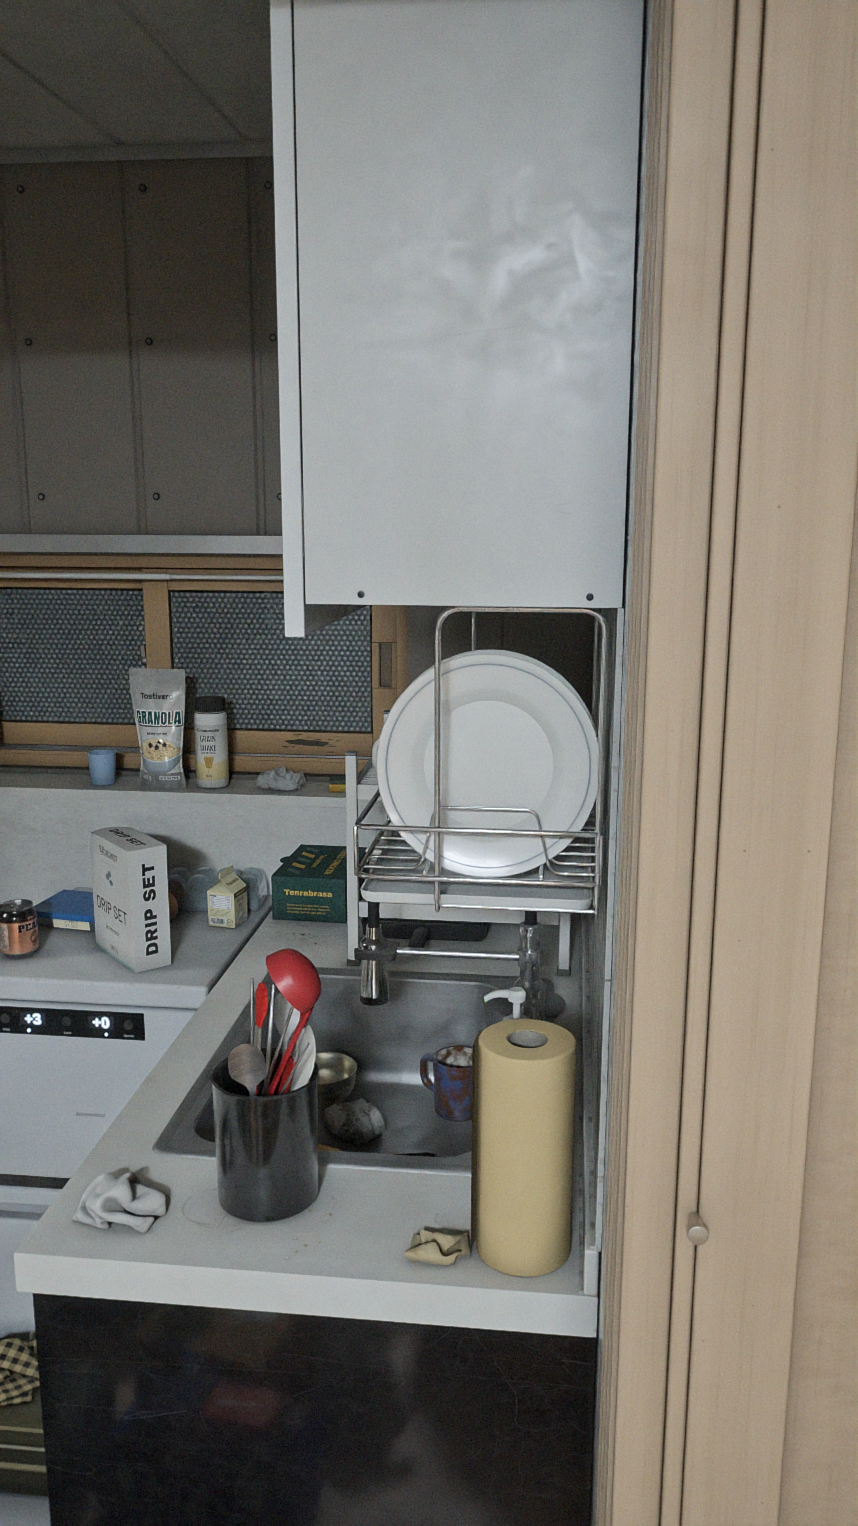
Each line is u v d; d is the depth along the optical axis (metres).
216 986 1.913
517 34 0.944
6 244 2.368
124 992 1.990
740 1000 0.653
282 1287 1.206
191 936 2.202
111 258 2.347
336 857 2.315
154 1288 1.224
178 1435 1.264
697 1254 0.690
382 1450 1.239
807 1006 0.649
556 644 2.408
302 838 2.430
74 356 2.396
